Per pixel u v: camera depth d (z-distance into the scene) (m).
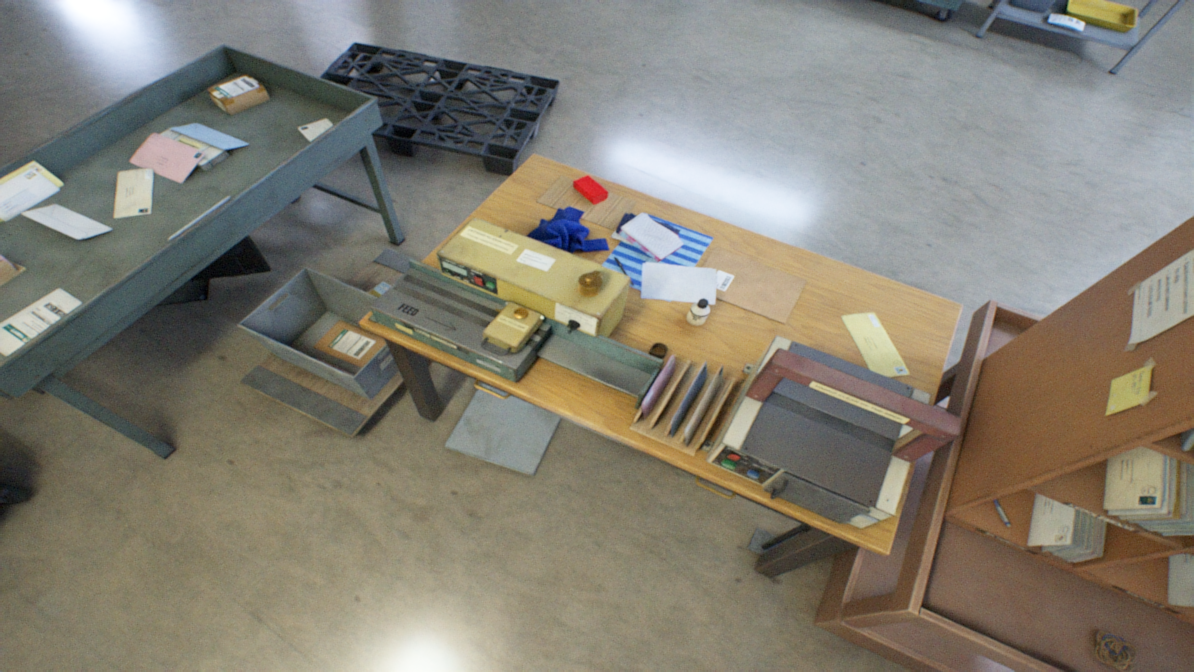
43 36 3.738
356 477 2.291
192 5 4.030
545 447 2.386
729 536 2.249
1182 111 4.018
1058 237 3.263
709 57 4.046
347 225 3.007
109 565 2.067
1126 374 1.147
